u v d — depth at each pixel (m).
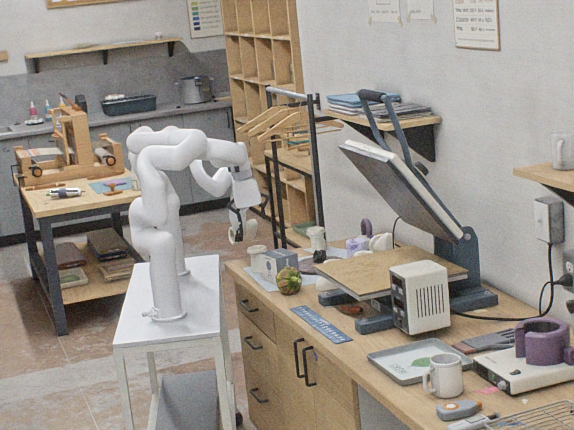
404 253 3.508
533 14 2.992
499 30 3.181
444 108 3.613
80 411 4.805
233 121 9.107
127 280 6.145
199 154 3.508
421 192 3.143
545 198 3.053
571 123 2.905
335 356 3.031
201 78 8.507
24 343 5.822
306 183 7.014
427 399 2.664
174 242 3.500
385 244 3.920
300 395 3.543
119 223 7.207
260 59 7.553
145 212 3.463
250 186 3.842
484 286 3.509
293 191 7.416
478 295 3.318
